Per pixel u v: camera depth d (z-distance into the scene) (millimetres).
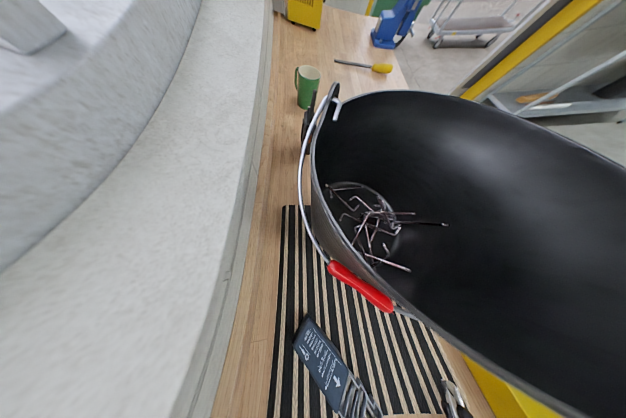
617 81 2364
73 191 107
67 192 105
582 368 128
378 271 288
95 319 88
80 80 114
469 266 223
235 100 181
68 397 80
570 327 153
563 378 118
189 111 160
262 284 275
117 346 85
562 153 208
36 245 98
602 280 172
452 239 262
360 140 288
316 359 226
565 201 204
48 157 101
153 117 148
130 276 95
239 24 253
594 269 178
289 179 391
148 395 80
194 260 101
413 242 317
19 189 95
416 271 256
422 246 295
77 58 117
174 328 88
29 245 98
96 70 122
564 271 183
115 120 125
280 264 293
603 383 122
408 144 289
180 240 105
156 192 117
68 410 79
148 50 157
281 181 384
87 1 141
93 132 115
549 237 201
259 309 259
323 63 706
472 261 226
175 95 165
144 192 116
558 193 208
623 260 175
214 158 140
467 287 200
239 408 221
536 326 153
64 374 82
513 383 91
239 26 251
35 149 98
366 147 308
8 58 107
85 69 117
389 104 240
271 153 396
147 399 80
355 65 729
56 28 120
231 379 186
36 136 99
